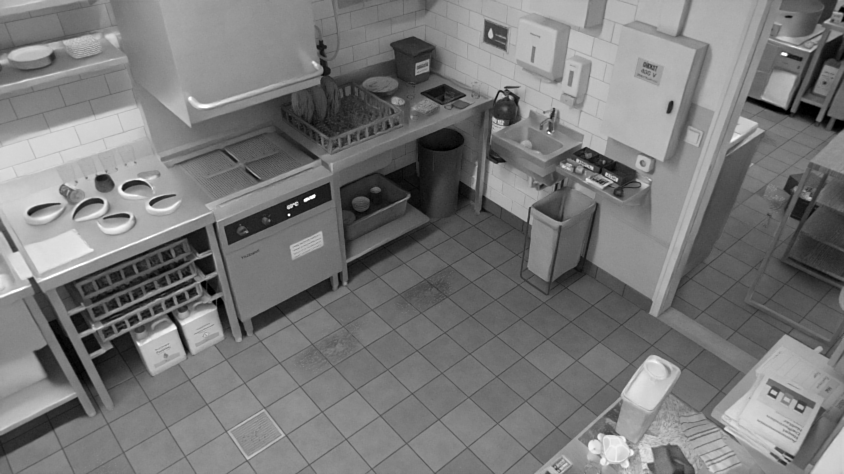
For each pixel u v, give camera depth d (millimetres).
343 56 3801
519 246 4116
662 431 2162
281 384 3203
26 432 2960
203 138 3376
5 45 2629
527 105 3704
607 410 2227
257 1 2535
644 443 2124
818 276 3915
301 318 3570
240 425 3009
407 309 3641
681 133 3003
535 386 3223
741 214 4445
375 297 3714
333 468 2840
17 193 2931
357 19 3738
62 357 2763
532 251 3702
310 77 2761
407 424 3030
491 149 3865
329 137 3254
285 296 3455
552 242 3528
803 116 5643
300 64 2814
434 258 4004
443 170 4067
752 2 2525
